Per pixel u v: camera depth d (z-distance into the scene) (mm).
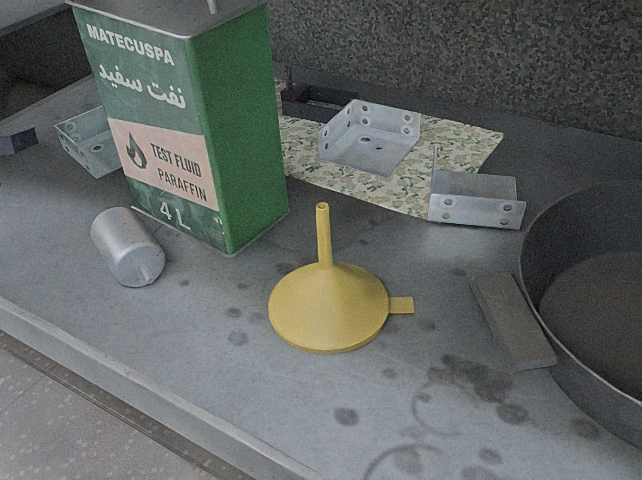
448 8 865
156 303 631
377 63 980
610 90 814
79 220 744
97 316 621
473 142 823
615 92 812
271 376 553
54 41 1407
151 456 744
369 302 585
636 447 477
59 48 1413
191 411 525
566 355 461
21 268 683
